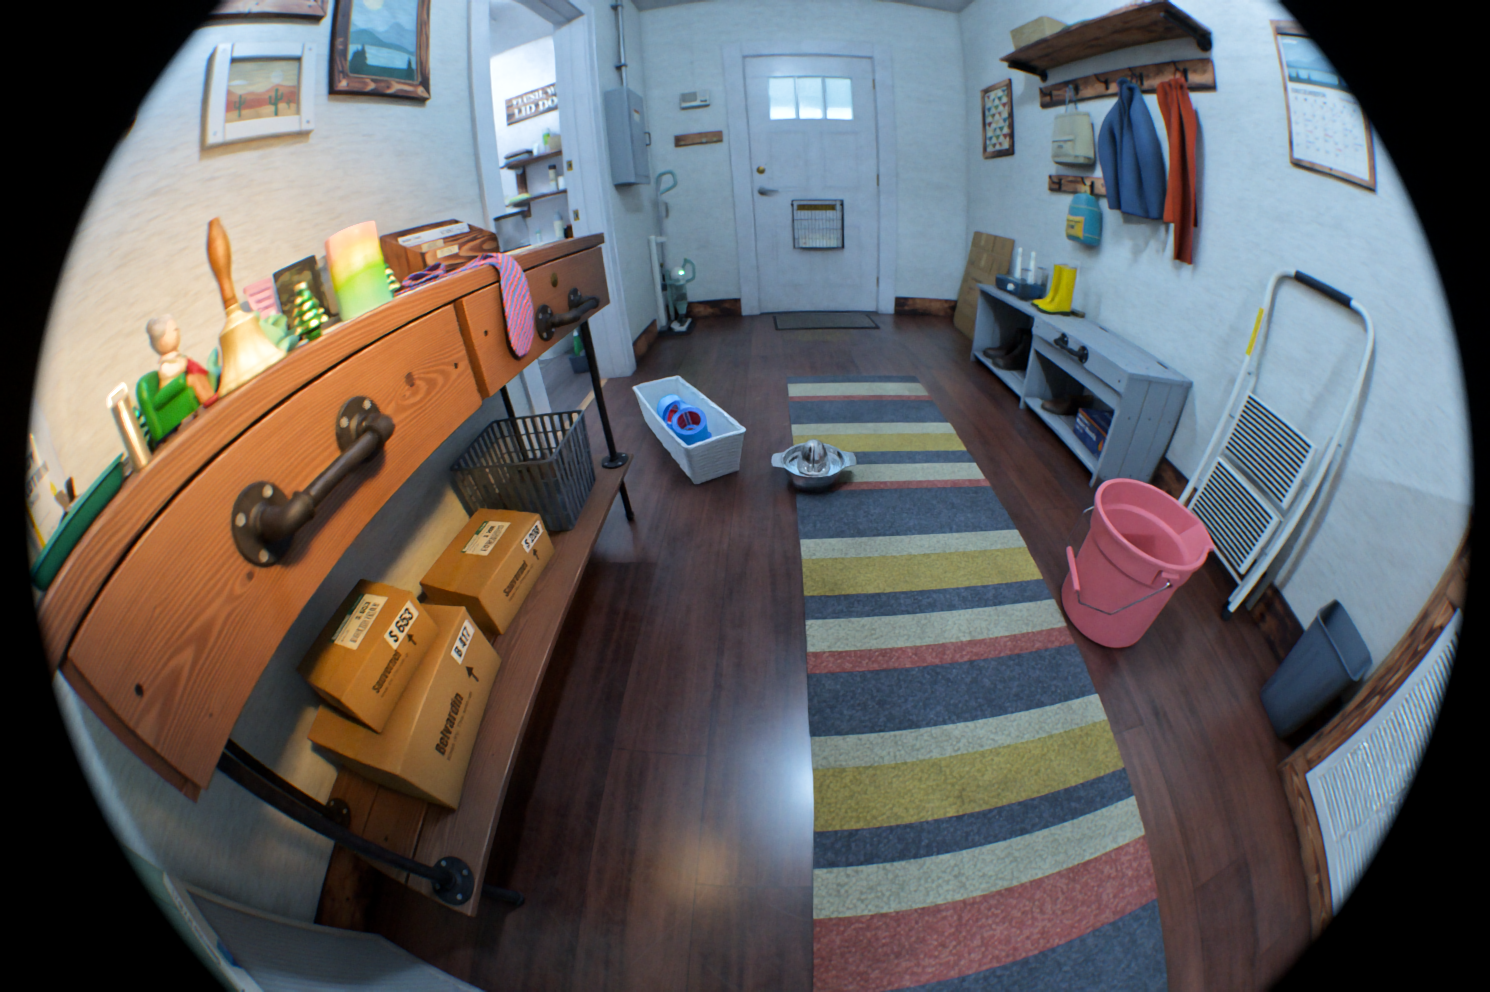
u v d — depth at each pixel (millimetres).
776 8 1801
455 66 626
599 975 386
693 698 854
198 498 136
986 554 1112
